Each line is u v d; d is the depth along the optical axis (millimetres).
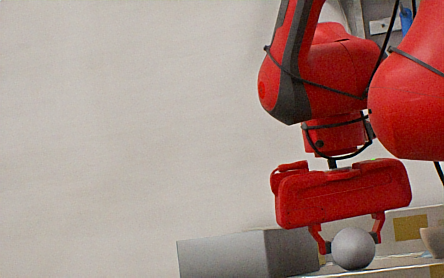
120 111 2154
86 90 2193
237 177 2032
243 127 2035
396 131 818
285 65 1154
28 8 2274
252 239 1352
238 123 2041
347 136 1281
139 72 2143
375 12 1940
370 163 1304
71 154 2197
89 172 2174
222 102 2059
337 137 1279
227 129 2049
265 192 2005
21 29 2277
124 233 2128
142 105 2134
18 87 2268
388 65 832
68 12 2229
